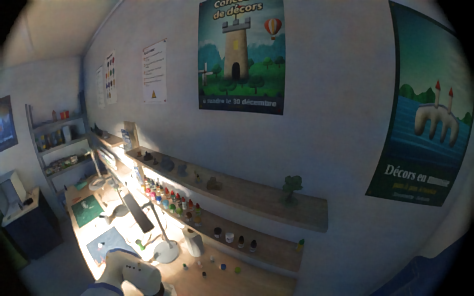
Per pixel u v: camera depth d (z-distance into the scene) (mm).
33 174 858
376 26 185
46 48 579
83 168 1675
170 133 652
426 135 187
